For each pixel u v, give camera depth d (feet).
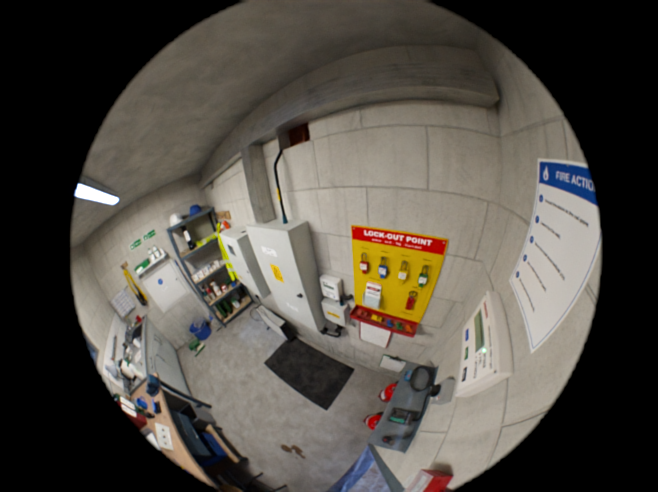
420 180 1.373
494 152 0.722
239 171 3.015
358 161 1.634
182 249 4.952
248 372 4.287
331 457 1.499
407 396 1.381
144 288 3.005
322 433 2.359
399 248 1.873
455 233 1.396
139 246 2.774
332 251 2.578
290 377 4.304
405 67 0.556
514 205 0.635
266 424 2.438
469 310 1.357
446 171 1.163
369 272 2.328
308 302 2.960
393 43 0.452
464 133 0.834
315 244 2.722
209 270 5.628
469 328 0.967
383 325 2.424
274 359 4.978
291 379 4.230
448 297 1.766
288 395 3.632
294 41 0.447
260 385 3.859
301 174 2.155
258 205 2.591
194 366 3.767
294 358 5.066
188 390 2.452
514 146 0.421
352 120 1.380
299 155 1.998
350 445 1.903
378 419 1.929
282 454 1.435
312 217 2.457
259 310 5.887
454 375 0.975
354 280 2.587
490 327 0.622
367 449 1.684
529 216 0.439
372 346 3.449
